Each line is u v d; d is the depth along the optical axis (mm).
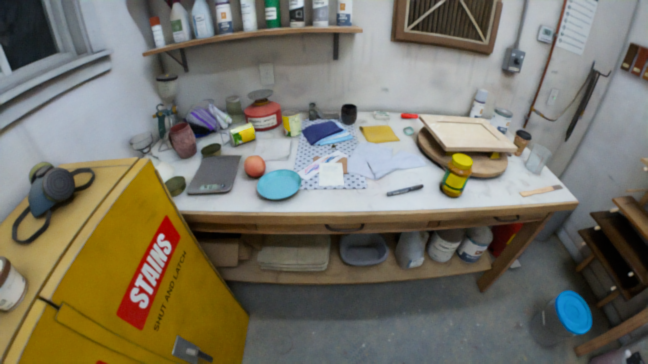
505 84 1128
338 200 737
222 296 892
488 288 1328
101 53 598
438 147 914
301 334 1174
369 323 1222
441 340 1111
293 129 1015
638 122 836
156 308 484
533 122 1274
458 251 1293
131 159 501
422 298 1323
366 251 1354
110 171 463
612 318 923
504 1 836
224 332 859
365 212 697
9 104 309
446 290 1351
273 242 1293
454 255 1309
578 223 1384
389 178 820
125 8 688
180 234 640
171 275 572
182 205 712
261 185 771
